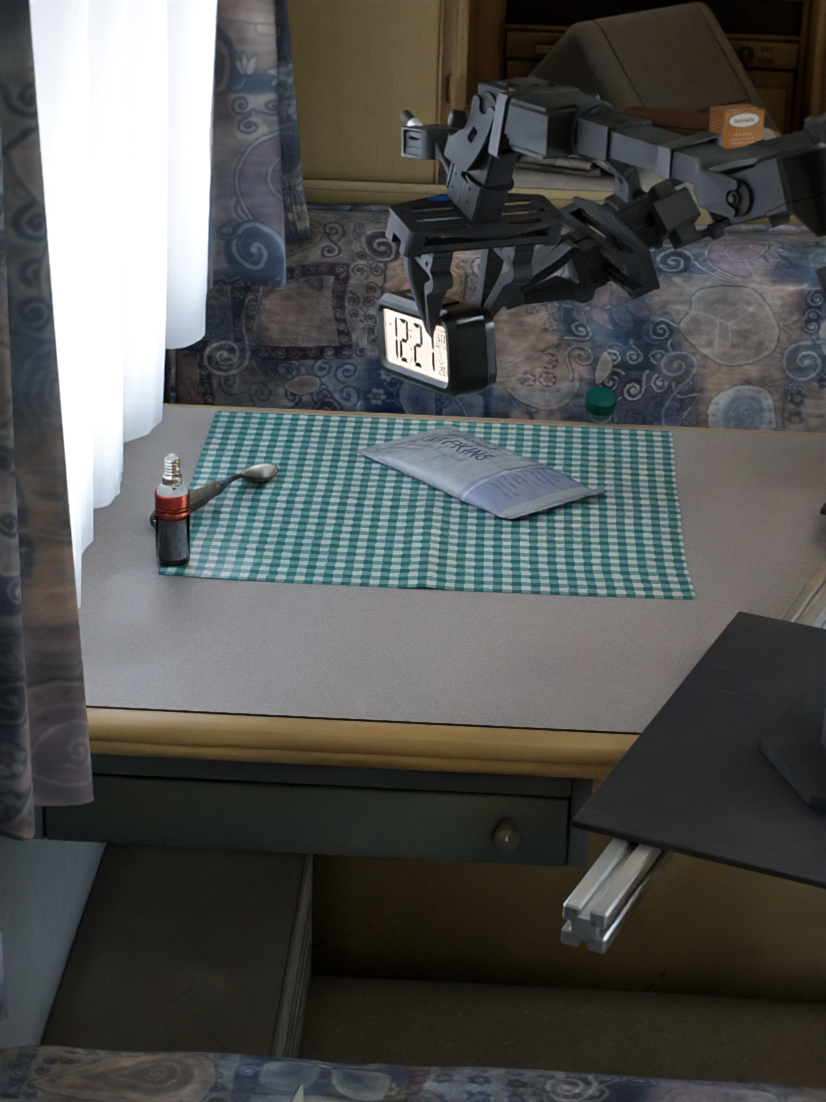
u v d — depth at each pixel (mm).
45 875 2244
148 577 1995
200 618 1922
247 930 2446
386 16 2724
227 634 1895
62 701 1458
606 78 3617
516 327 2723
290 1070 1800
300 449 2287
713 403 2761
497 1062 2543
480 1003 2647
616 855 1531
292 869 2562
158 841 1849
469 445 2261
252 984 2354
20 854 2115
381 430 2344
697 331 2721
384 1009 2630
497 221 1903
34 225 1326
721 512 2172
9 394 1329
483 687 1821
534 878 2624
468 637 1904
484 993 2666
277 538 2080
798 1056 2569
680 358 2736
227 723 1757
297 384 2768
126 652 1859
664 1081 1811
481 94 1832
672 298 2707
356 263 2713
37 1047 1833
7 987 2082
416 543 2076
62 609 1431
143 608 1937
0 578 1378
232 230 2536
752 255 2709
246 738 1752
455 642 1895
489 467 2207
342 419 2370
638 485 2226
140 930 2439
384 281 2715
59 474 1393
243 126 2490
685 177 1677
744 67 4082
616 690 1823
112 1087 1772
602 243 1995
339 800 1826
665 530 2125
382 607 1953
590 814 1568
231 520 2115
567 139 1764
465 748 1746
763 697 1738
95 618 1916
